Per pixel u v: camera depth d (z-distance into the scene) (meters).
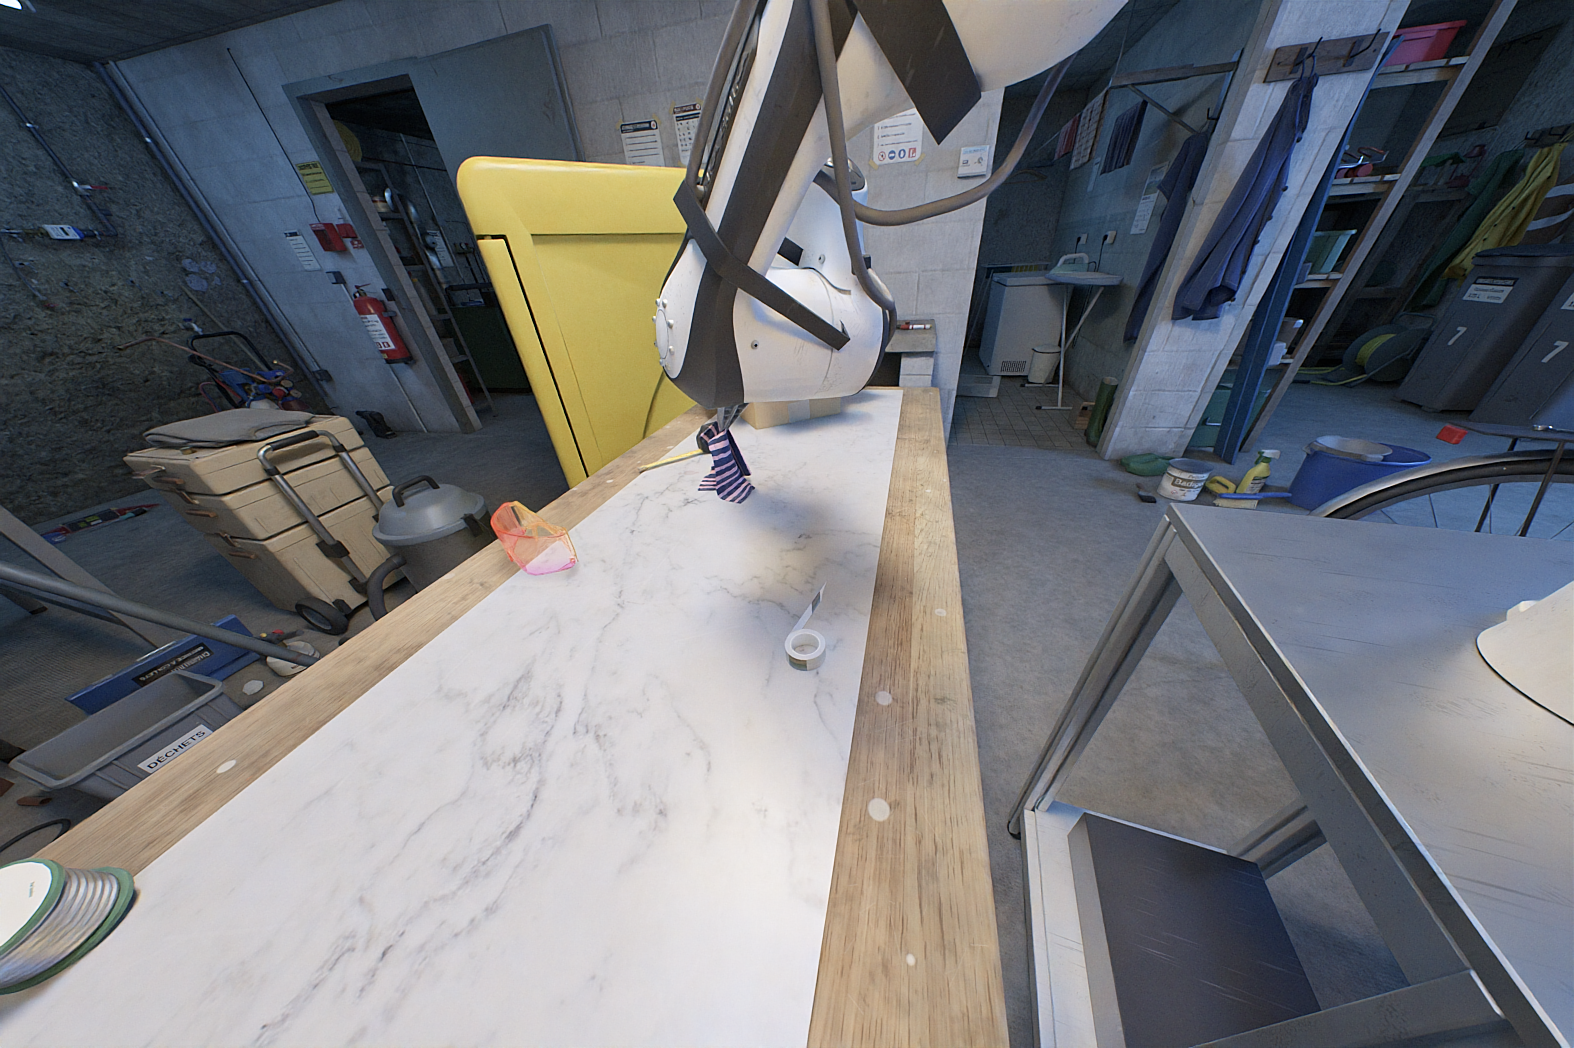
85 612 1.476
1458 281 3.138
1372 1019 0.220
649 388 1.250
